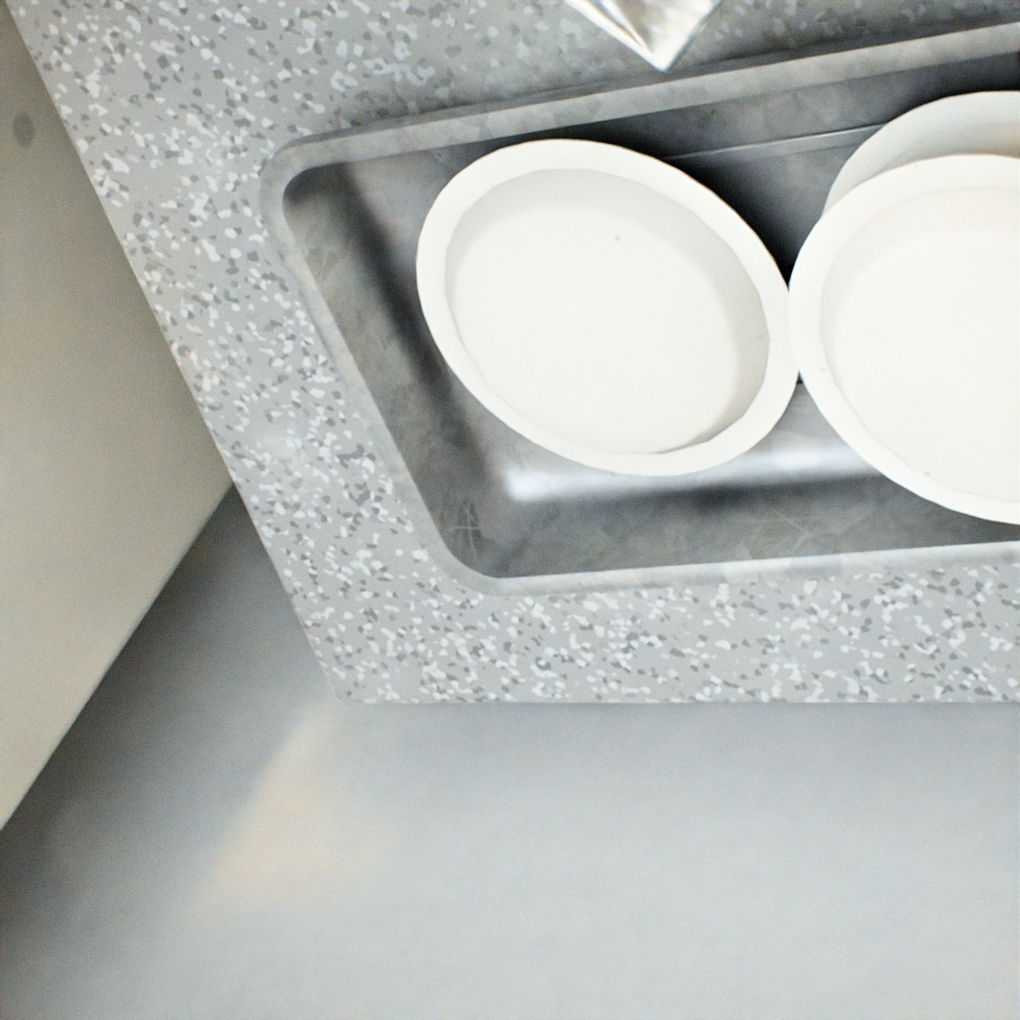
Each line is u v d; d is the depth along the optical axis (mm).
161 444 770
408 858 769
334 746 820
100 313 748
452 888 753
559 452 673
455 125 603
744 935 702
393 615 755
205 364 721
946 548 629
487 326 642
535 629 738
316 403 715
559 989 709
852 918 694
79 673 735
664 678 732
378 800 793
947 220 556
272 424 726
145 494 763
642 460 665
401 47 634
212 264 697
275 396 719
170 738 851
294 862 784
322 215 648
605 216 613
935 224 557
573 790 768
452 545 688
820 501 655
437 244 646
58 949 788
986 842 699
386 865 769
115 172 690
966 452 583
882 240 565
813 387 602
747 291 619
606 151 612
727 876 721
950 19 578
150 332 768
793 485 662
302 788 809
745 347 625
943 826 709
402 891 759
